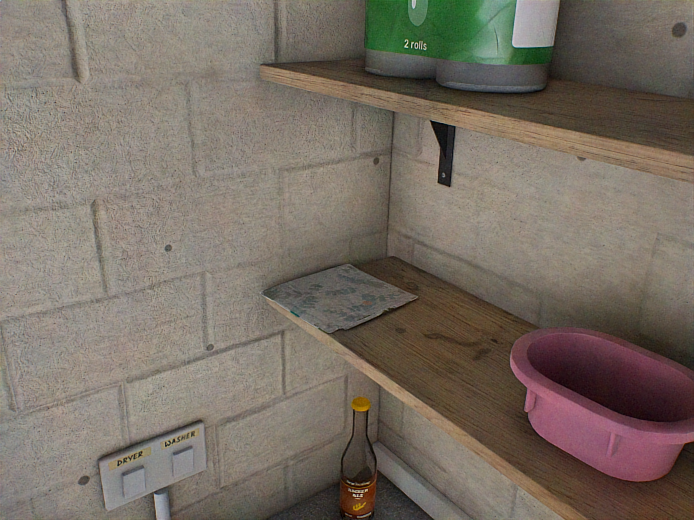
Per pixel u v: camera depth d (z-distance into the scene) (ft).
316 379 3.506
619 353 2.160
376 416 3.920
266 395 3.325
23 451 2.626
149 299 2.743
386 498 3.775
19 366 2.502
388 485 3.873
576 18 2.337
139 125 2.476
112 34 2.311
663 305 2.311
